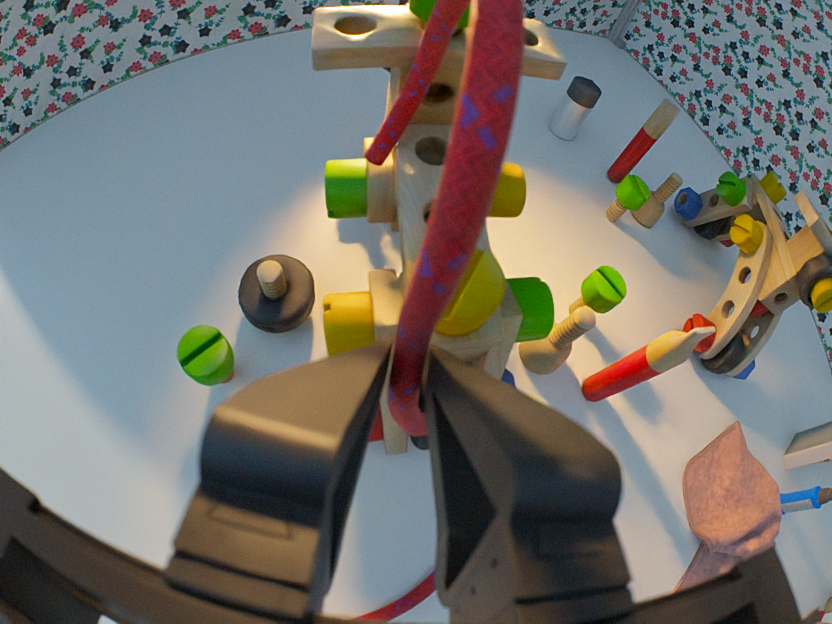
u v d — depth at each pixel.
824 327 0.370
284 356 0.248
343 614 0.188
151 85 0.335
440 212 0.067
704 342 0.273
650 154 0.420
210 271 0.262
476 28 0.054
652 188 0.389
